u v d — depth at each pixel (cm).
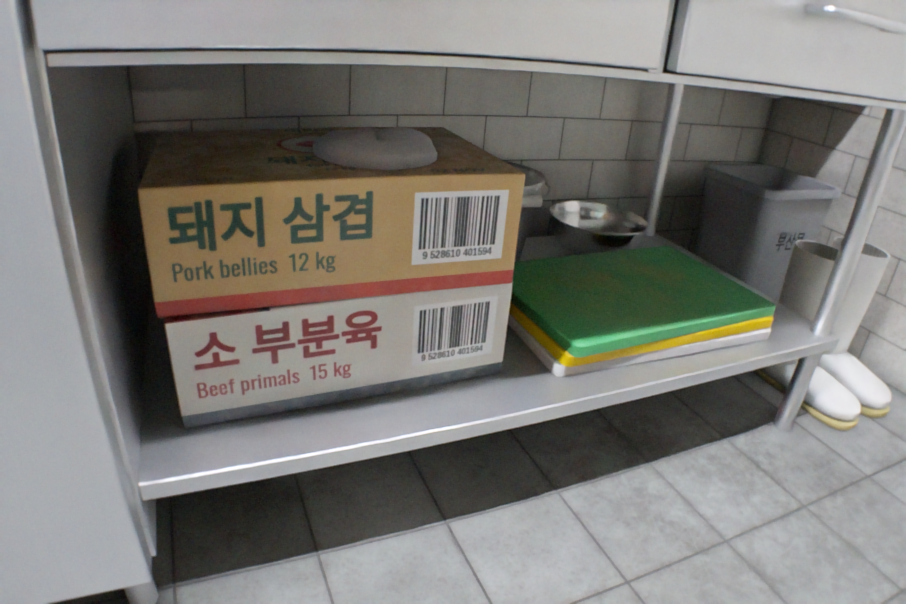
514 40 51.8
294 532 85.6
